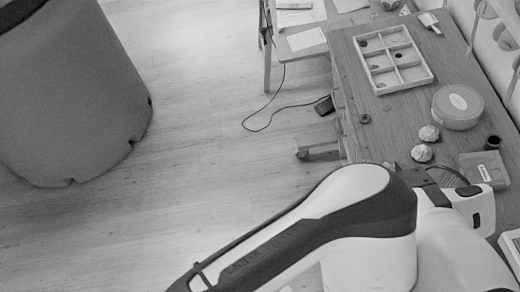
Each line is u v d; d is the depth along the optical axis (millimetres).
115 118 2451
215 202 2318
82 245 2309
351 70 1461
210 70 2953
